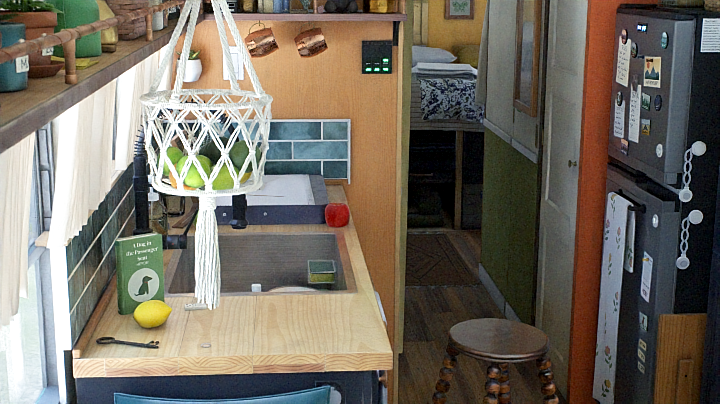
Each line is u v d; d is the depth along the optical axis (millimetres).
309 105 3594
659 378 3269
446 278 5617
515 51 4644
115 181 2517
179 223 3051
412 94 6421
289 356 2031
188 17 3040
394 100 3614
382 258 3739
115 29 1861
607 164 3699
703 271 3232
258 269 2970
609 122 3693
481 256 5617
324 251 2974
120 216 2616
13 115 971
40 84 1236
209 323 2204
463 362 4423
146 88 2859
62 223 1820
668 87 3110
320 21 3533
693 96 3103
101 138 2104
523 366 4382
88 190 1994
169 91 2100
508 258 4949
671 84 3092
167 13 2501
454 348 2946
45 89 1184
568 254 3941
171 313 2267
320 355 2036
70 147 1813
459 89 6437
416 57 7329
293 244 2963
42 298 2055
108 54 1683
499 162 5127
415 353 4525
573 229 3870
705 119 3122
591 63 3640
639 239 3377
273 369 2035
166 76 3378
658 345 3245
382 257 3738
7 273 1409
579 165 3755
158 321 2151
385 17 3379
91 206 2122
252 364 2029
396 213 3702
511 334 3015
